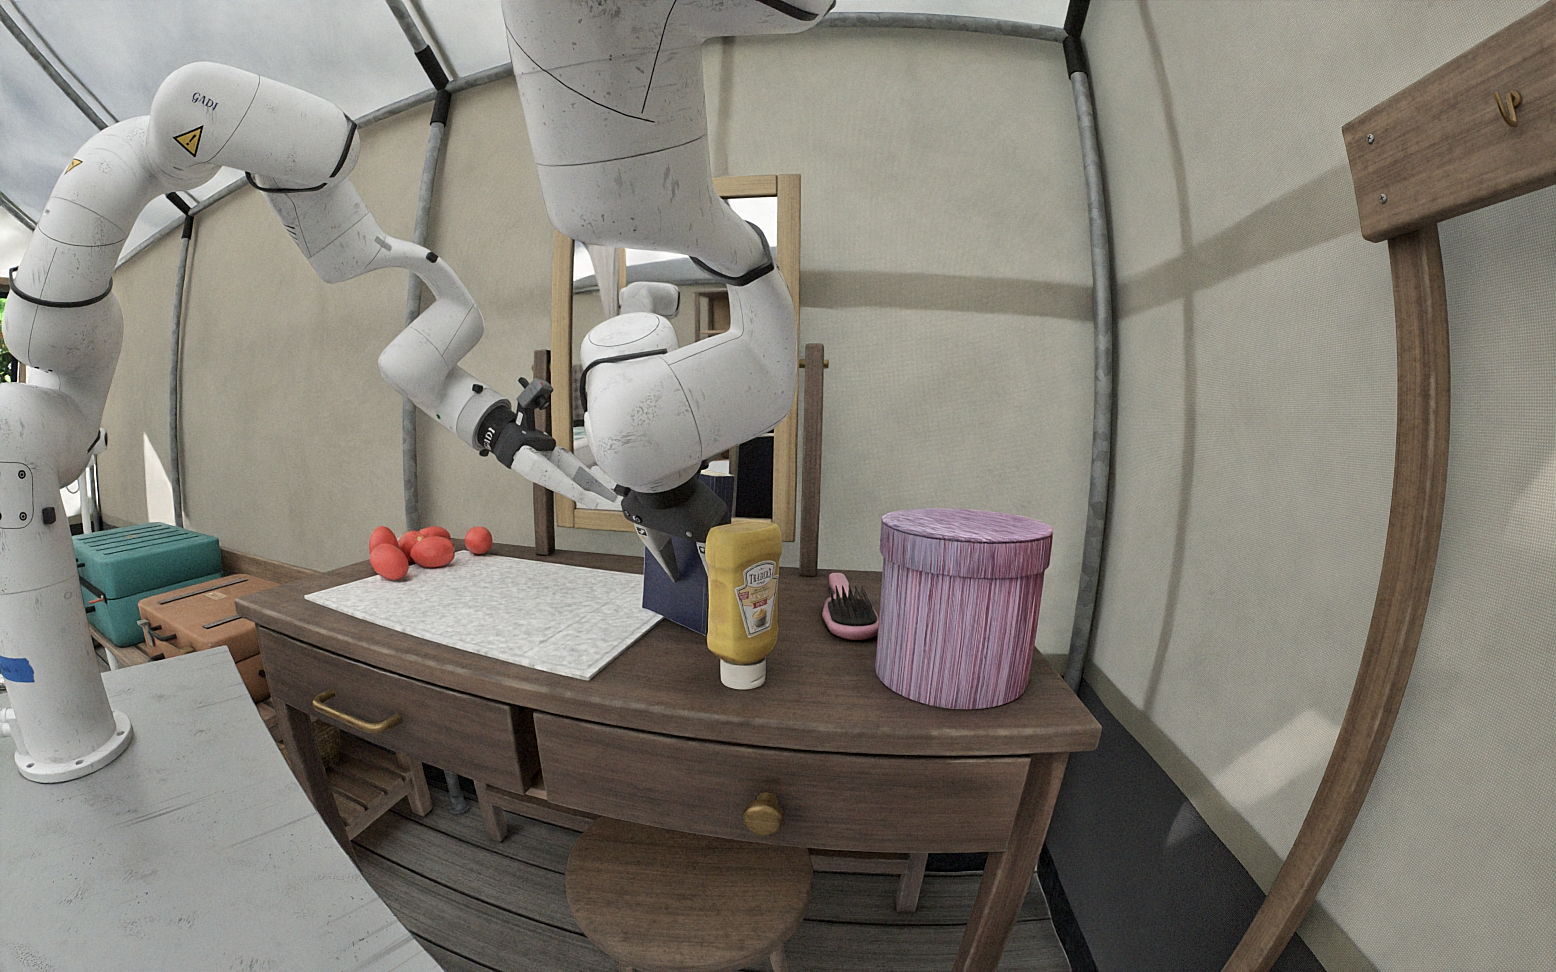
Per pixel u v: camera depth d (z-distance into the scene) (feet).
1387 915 0.533
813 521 2.664
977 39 2.627
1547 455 0.386
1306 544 1.227
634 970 2.355
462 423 1.894
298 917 0.551
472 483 3.385
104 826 0.475
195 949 0.375
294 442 3.648
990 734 1.225
